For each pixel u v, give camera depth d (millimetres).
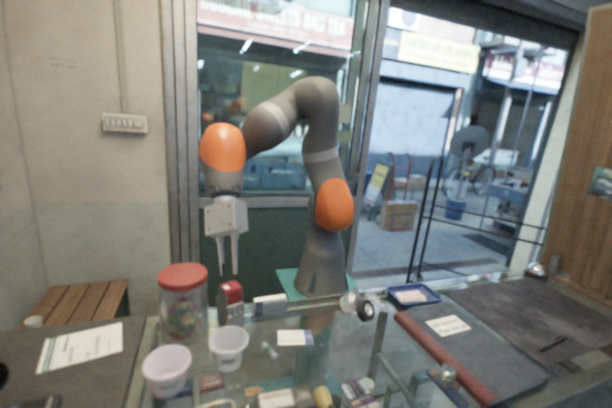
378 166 4813
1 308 1294
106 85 1512
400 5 2128
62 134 1511
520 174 4542
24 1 1321
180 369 619
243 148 835
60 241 1649
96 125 1547
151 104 1600
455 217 5096
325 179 1072
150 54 1534
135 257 1804
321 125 1001
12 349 641
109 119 1527
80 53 1442
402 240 4001
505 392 619
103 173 1621
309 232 1231
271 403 546
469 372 664
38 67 1406
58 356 633
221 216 785
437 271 3201
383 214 4300
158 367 604
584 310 984
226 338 687
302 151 1094
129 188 1684
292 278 1330
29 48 1375
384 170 4626
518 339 815
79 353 646
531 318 916
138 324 752
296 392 573
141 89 1565
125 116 1545
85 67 1463
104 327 728
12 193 1391
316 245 1191
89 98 1505
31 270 1537
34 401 511
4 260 1324
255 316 810
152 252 1829
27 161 1497
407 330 805
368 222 4620
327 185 1070
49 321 1390
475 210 5918
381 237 4044
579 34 2773
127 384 588
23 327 1338
